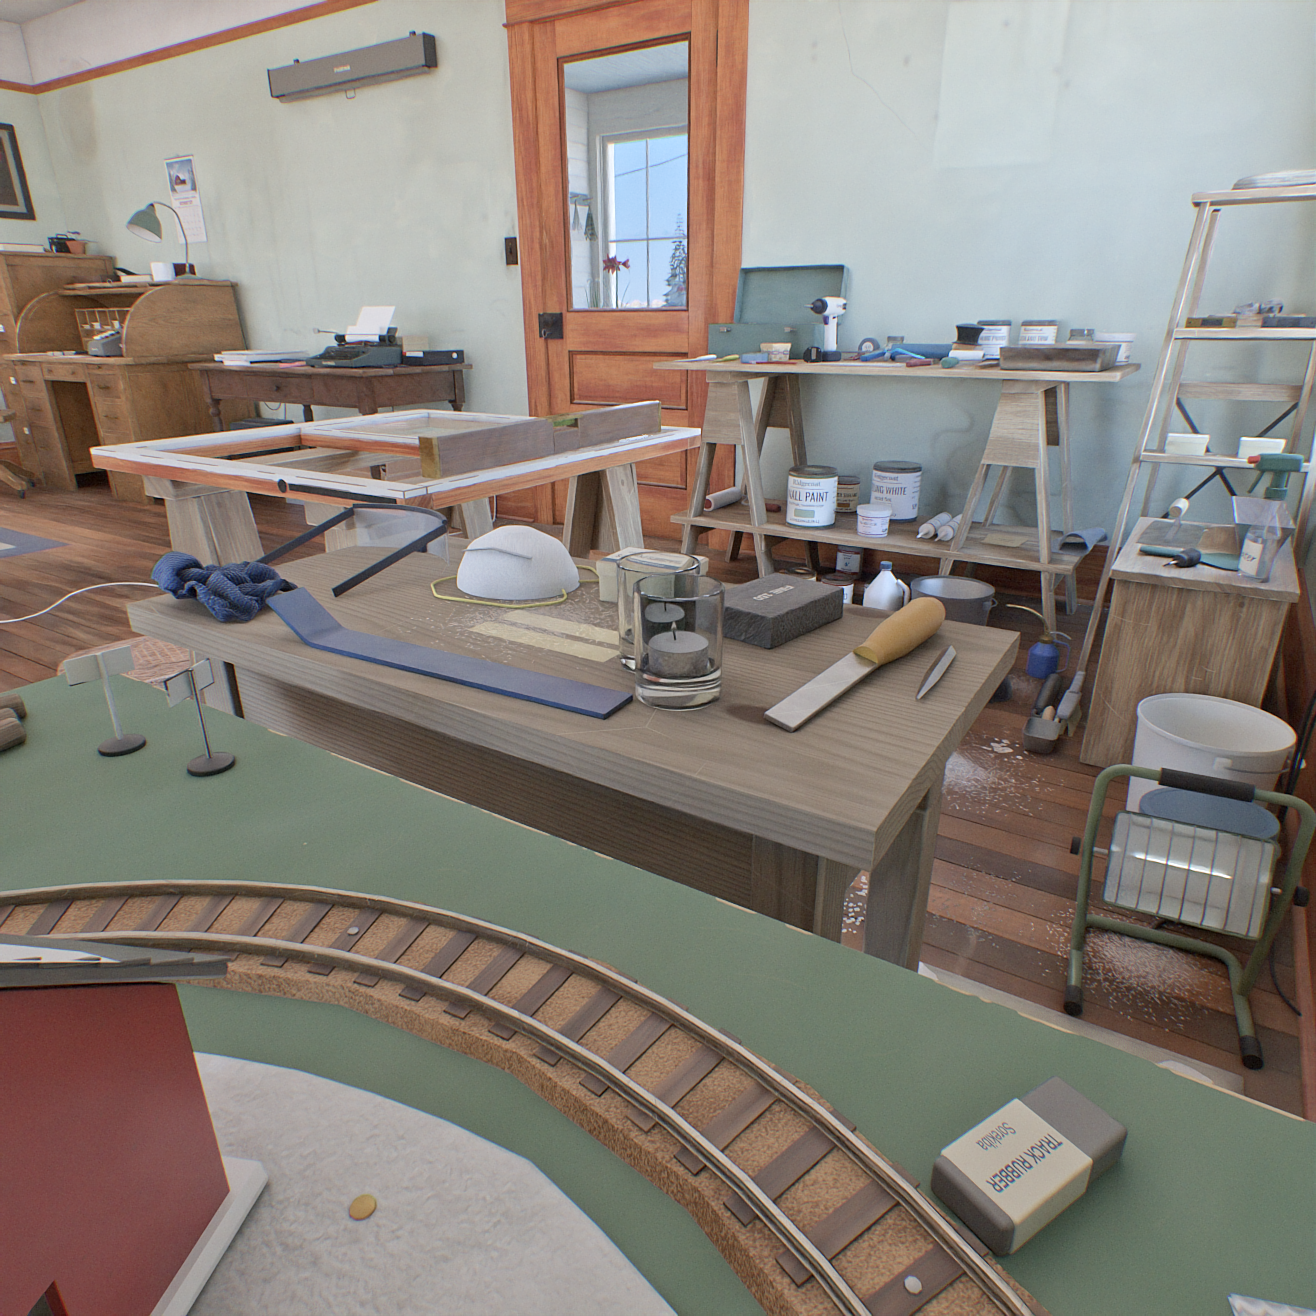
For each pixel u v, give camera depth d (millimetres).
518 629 676
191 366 4280
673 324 3580
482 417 2026
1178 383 2461
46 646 2712
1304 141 2386
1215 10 2399
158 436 4730
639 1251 246
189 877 412
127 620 2938
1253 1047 1172
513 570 744
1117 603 1824
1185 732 1739
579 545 1913
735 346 3142
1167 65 2490
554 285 3829
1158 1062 1179
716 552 3737
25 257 5108
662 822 534
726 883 522
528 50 3521
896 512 3021
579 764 503
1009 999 1288
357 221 4330
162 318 4618
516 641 651
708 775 460
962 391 3061
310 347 4806
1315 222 2426
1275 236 2481
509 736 528
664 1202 259
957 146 2834
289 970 344
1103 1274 239
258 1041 318
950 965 1358
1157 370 2226
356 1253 240
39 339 5162
